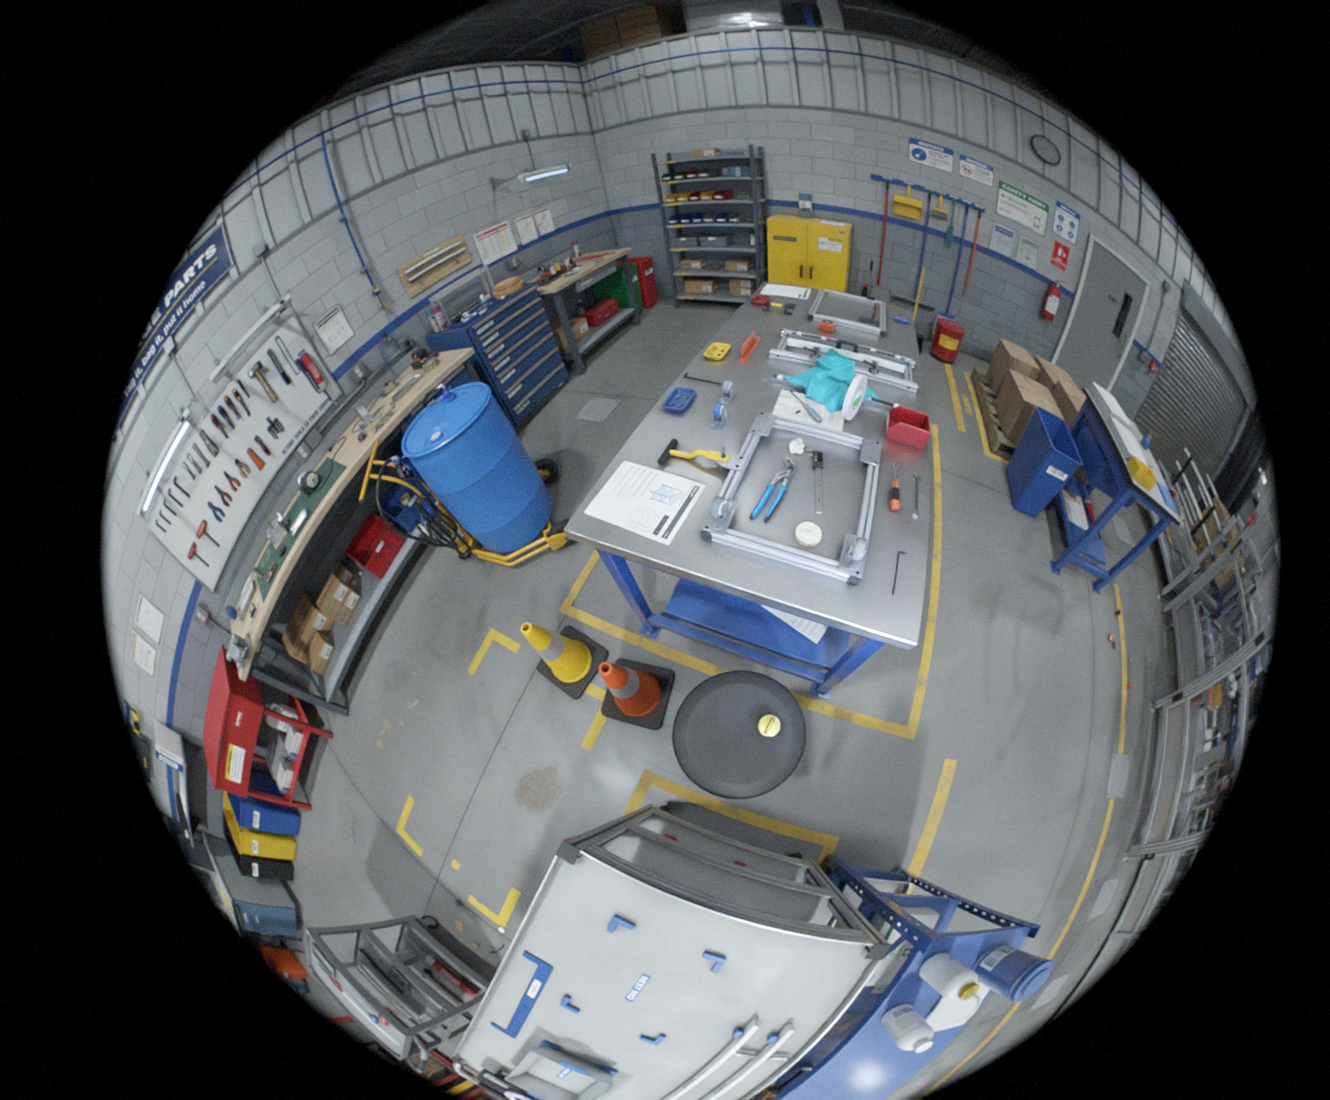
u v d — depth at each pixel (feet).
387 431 4.888
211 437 2.115
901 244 7.446
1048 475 4.801
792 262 8.761
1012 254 5.418
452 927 2.927
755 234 8.453
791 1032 0.740
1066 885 1.811
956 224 5.811
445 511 5.613
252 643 2.807
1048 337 6.748
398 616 6.227
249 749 2.466
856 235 7.922
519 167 5.688
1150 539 2.905
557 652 4.660
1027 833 2.851
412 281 5.363
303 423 4.365
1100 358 5.583
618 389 9.174
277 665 4.525
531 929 1.378
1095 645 4.074
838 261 8.108
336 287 3.653
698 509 3.212
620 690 4.152
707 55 3.124
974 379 8.214
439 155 3.469
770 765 2.584
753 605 4.866
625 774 4.497
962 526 5.898
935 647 4.859
